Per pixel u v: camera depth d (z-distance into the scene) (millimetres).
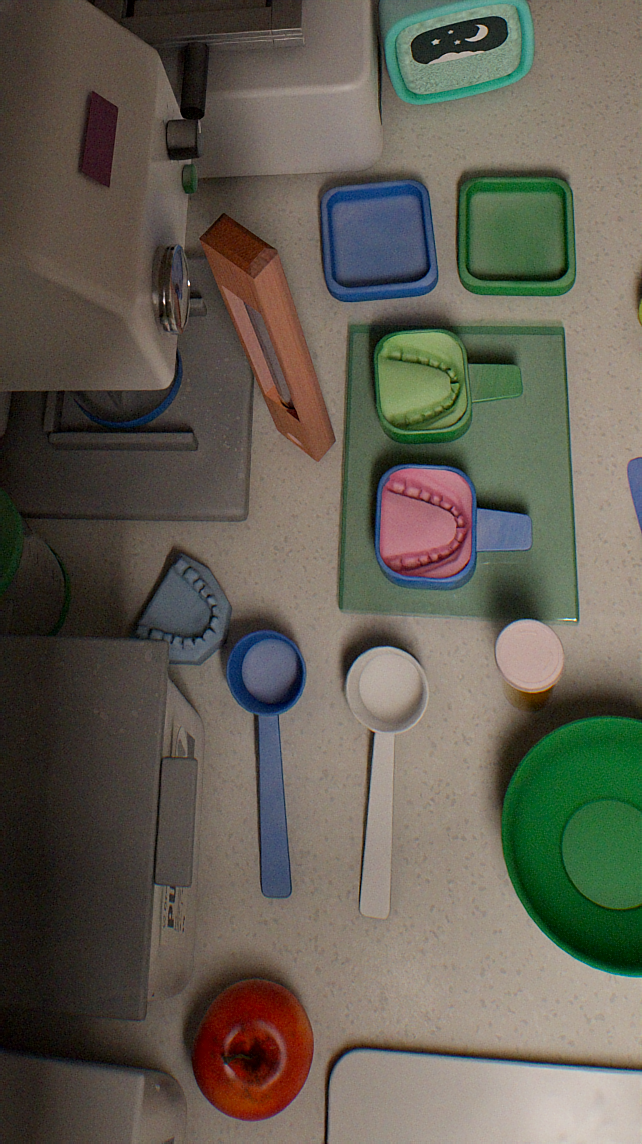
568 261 933
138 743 683
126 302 667
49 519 929
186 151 758
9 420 959
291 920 757
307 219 1020
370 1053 698
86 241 658
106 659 711
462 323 944
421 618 837
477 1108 673
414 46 995
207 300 979
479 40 996
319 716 818
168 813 662
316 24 967
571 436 882
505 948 727
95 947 633
